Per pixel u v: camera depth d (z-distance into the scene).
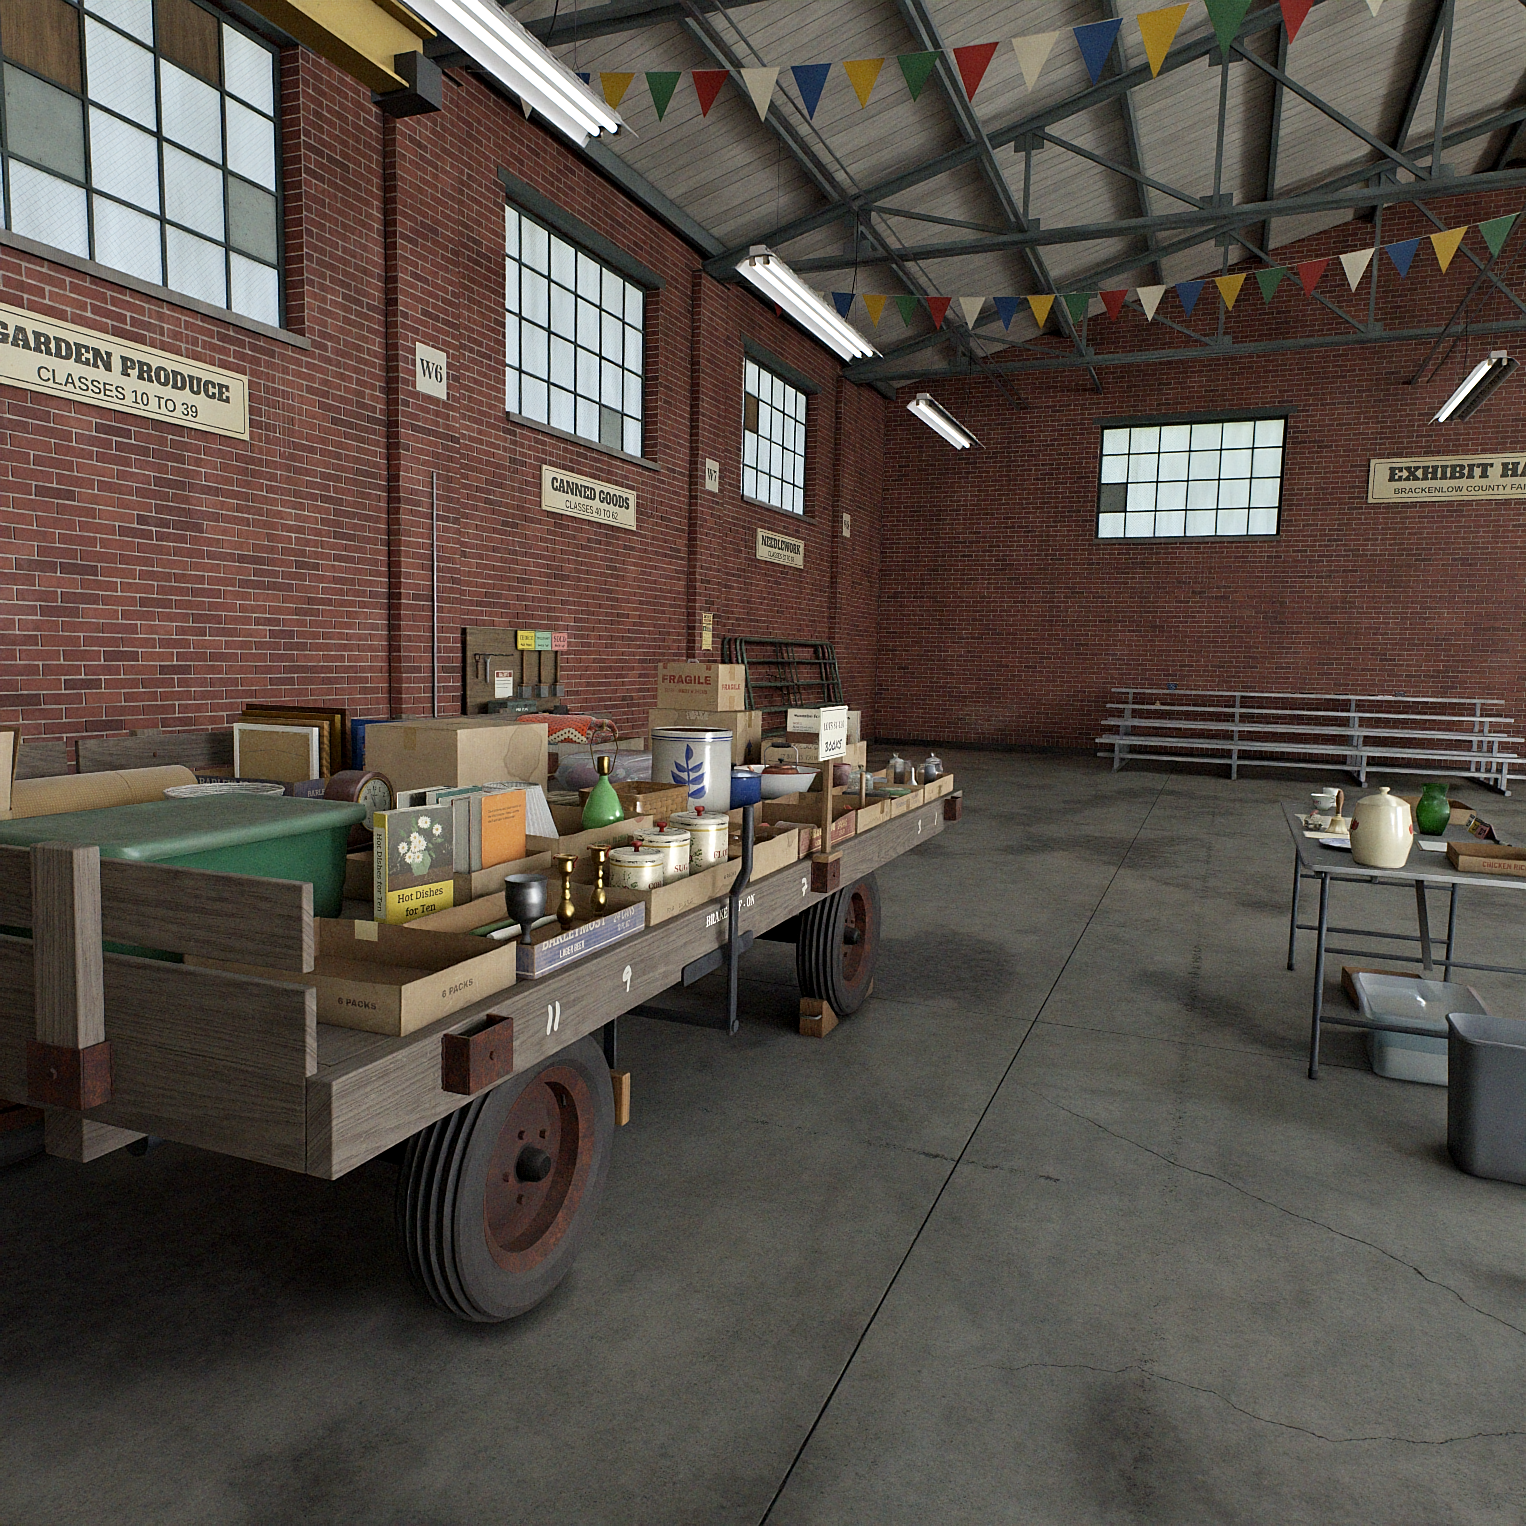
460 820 2.416
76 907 1.528
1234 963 5.148
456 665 7.816
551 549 8.991
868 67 6.276
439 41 7.127
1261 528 15.396
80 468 5.331
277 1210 2.708
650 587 10.549
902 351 14.877
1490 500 14.239
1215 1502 1.845
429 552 7.494
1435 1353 2.263
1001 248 10.197
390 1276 2.435
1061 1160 3.072
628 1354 2.184
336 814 2.187
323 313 6.657
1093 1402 2.079
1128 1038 4.082
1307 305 14.843
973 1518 1.795
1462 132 12.360
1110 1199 2.858
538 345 8.949
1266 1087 3.646
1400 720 14.800
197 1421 1.979
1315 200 9.141
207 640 6.035
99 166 5.516
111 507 5.491
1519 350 14.010
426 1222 2.051
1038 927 5.744
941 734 17.162
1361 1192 2.939
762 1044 3.921
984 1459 1.925
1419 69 10.984
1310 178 13.001
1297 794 12.044
